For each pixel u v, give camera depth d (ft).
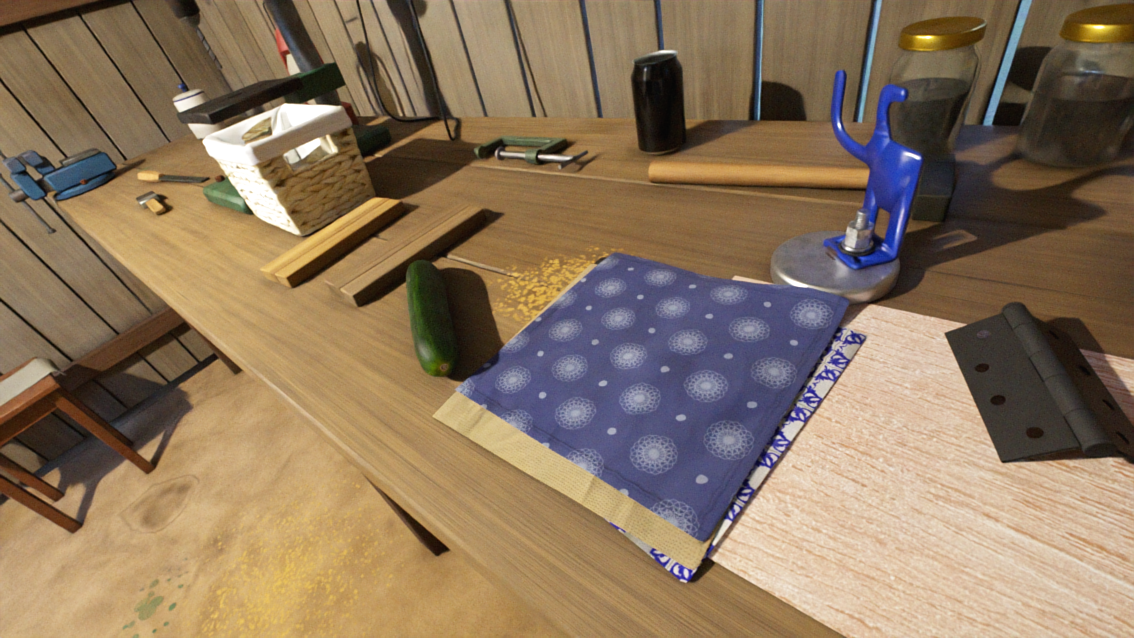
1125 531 0.711
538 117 3.038
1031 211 1.318
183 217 3.169
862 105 8.809
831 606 0.729
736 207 1.682
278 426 5.687
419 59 3.702
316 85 3.136
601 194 1.999
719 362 1.132
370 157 3.219
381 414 1.291
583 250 1.695
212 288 2.179
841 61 2.057
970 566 0.725
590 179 2.138
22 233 5.214
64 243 5.493
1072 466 0.797
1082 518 0.737
